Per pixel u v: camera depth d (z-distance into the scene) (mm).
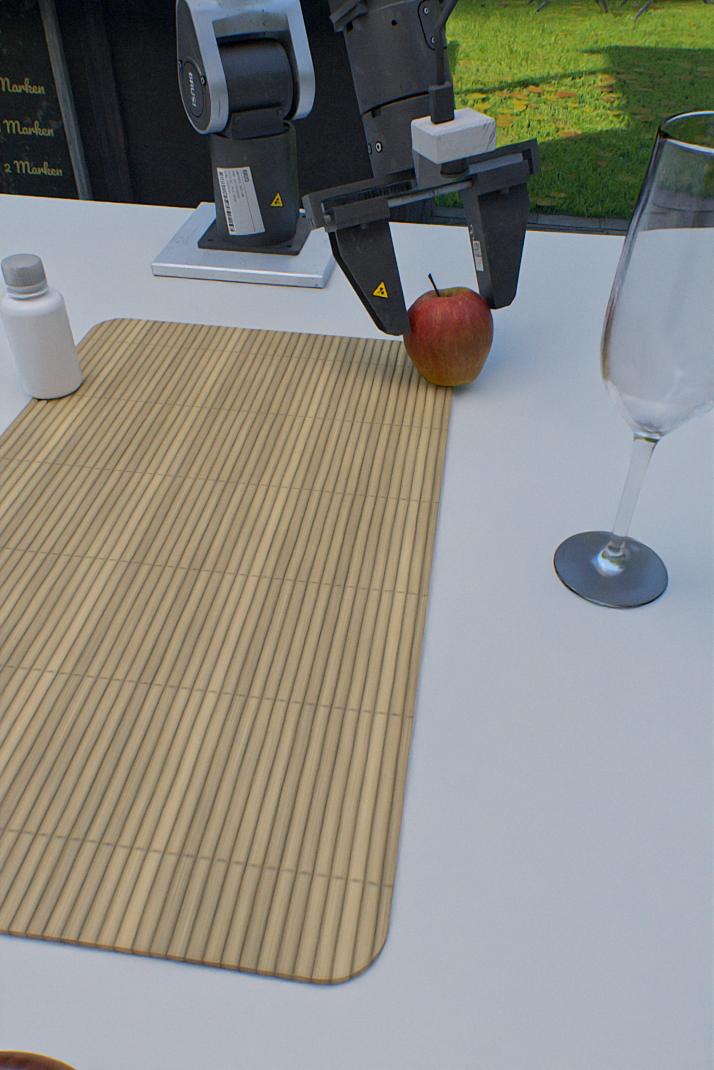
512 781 348
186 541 454
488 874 318
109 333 633
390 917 305
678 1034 278
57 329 535
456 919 305
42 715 366
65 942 297
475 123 450
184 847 321
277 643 399
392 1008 283
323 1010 282
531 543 461
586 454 526
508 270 550
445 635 409
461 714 373
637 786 347
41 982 288
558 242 784
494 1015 281
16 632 403
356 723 364
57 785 340
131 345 619
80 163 1896
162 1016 280
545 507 486
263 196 706
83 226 802
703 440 539
